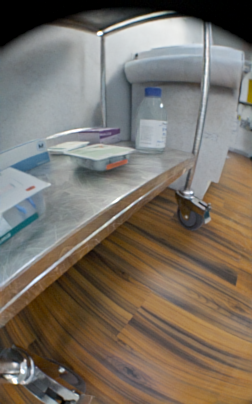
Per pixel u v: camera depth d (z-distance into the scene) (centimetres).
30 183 12.7
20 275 9.3
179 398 15.8
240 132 241.3
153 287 38.5
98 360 23.7
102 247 49.4
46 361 17.1
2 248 10.6
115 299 35.8
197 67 28.0
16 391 12.7
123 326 30.4
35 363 13.7
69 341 26.5
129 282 39.8
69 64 29.4
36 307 31.8
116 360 24.0
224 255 46.1
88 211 14.8
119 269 43.0
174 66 32.1
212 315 30.9
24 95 26.8
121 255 47.0
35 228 12.7
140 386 19.1
